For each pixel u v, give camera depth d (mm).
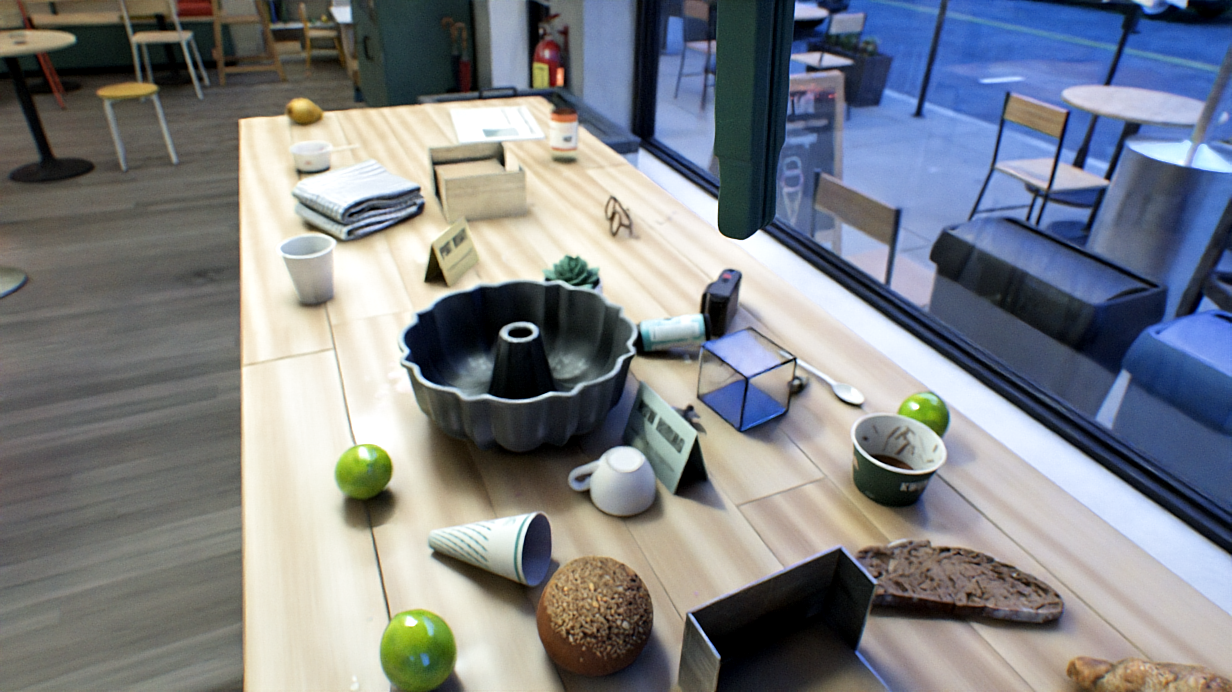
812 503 736
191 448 2320
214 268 3370
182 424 2419
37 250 3474
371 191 1243
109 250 3496
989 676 579
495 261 1179
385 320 1013
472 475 755
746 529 704
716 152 304
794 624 604
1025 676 581
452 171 1388
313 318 1011
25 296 3102
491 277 1132
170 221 3803
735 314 1057
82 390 2559
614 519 709
